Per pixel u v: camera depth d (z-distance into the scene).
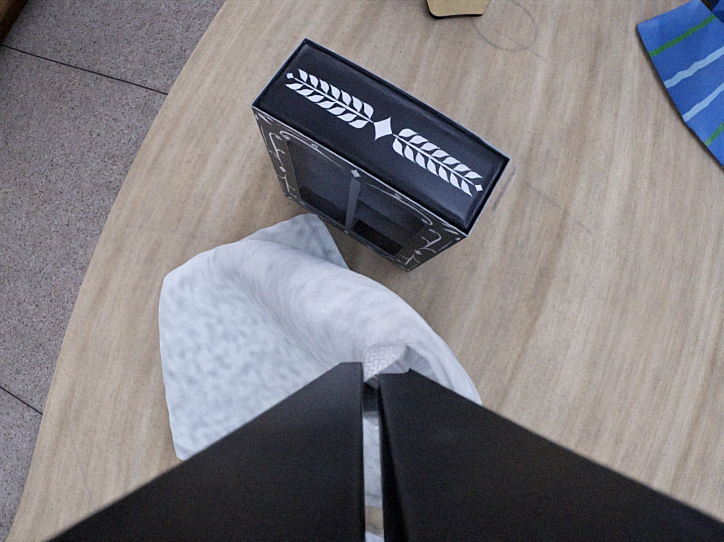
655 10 0.354
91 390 0.281
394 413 0.065
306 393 0.079
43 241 1.113
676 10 0.316
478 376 0.302
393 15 0.328
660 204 0.328
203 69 0.312
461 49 0.328
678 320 0.319
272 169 0.307
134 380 0.285
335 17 0.324
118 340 0.287
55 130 1.149
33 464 0.270
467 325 0.305
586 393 0.306
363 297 0.129
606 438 0.304
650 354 0.313
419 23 0.328
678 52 0.316
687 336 0.318
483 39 0.331
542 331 0.309
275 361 0.269
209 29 0.316
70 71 1.172
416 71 0.323
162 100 1.182
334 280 0.151
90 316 0.287
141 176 0.300
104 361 0.284
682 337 0.317
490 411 0.063
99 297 0.289
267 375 0.273
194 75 0.311
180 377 0.272
